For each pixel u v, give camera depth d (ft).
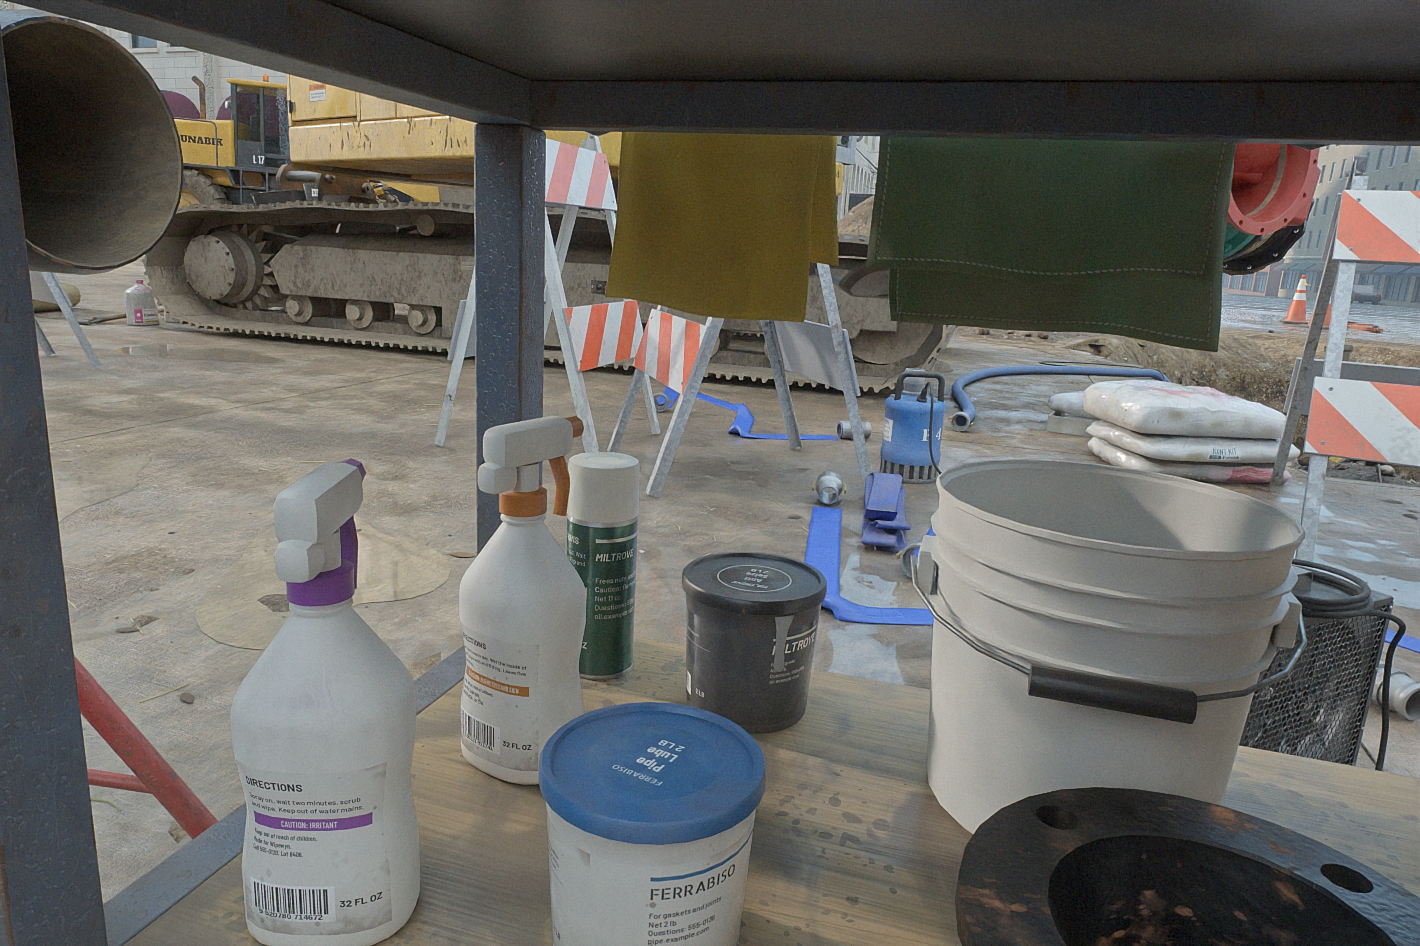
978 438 12.367
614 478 2.647
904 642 5.747
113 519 7.267
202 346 17.211
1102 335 31.284
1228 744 1.960
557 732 1.721
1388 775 2.482
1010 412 14.608
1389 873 2.072
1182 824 1.621
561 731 1.725
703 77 2.546
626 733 1.748
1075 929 1.510
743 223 2.848
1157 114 2.272
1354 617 4.019
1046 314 2.780
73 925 1.580
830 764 2.392
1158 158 2.484
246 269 19.260
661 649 3.014
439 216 17.894
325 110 19.270
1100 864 1.578
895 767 2.395
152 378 13.602
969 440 12.200
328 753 1.584
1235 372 32.835
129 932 1.732
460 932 1.753
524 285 2.823
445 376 15.222
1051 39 1.900
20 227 1.358
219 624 5.481
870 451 11.206
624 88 2.651
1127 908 1.577
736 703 2.499
